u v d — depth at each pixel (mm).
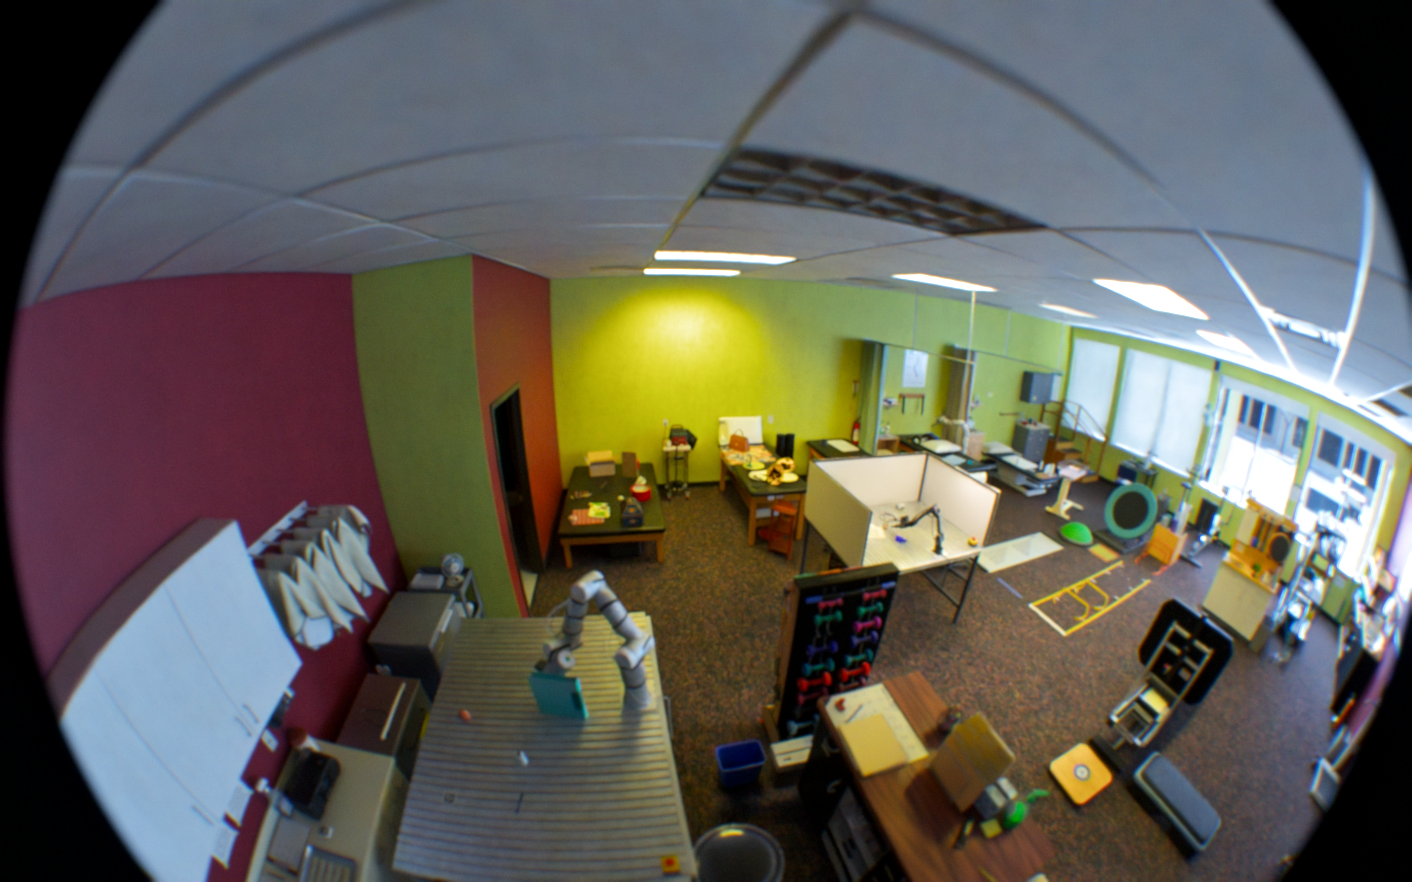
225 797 426
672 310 6091
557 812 1398
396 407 2640
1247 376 3474
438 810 1234
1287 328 762
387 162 698
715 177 1250
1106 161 518
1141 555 4393
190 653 585
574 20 366
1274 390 2878
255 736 766
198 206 395
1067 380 8106
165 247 438
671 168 1099
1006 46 319
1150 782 1323
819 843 1857
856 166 1008
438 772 1434
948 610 3989
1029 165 696
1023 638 3408
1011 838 976
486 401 2937
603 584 2079
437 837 1098
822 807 1811
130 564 468
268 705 924
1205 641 1421
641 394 6388
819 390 6948
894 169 960
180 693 459
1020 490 6782
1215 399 4274
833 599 2208
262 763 870
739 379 6621
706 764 2484
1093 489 6807
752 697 3093
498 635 2474
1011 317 7316
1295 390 2386
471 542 3081
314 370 1938
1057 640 3271
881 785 1391
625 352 6145
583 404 6252
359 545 1815
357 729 1546
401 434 2707
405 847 984
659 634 3793
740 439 6367
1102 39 206
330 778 1108
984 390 7688
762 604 4252
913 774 1417
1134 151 423
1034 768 2031
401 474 2792
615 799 1503
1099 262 1393
